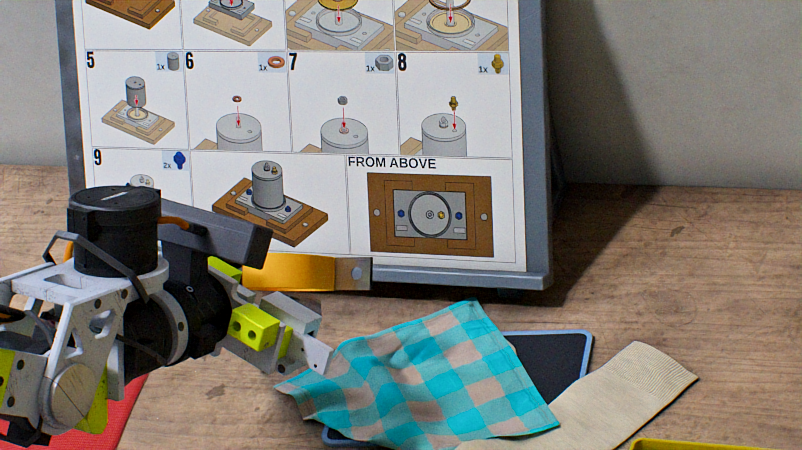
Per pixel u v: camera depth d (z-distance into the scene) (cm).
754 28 156.9
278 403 159.3
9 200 192.2
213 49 168.1
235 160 169.4
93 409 130.9
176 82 170.2
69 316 124.4
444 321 162.2
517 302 162.5
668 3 158.2
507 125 158.7
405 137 162.5
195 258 138.1
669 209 167.6
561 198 171.4
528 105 157.7
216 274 140.8
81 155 175.7
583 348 155.5
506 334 159.0
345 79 163.7
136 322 132.8
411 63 161.0
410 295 166.4
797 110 160.7
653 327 156.2
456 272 161.5
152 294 136.2
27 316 131.5
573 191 172.7
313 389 156.5
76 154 175.9
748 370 149.9
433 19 159.5
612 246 165.4
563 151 172.0
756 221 163.7
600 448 146.3
